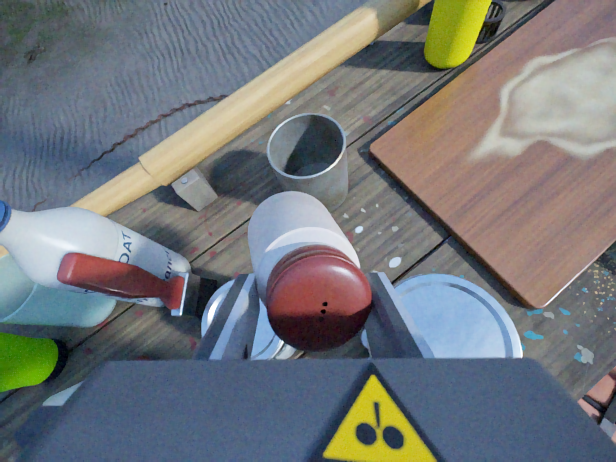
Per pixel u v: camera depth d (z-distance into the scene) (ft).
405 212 1.258
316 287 0.298
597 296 1.017
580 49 1.358
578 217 1.082
